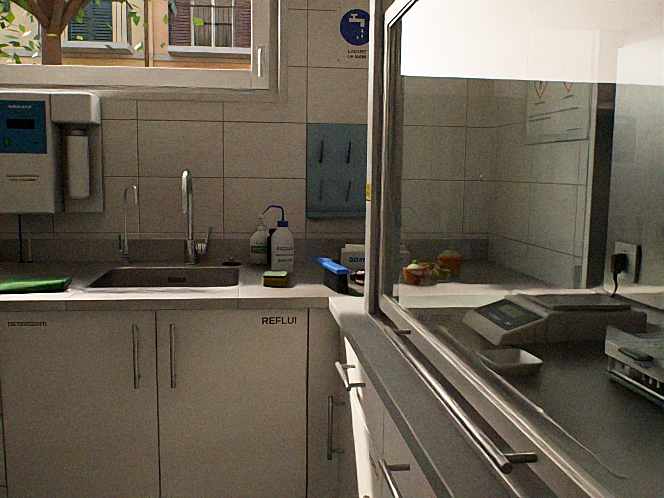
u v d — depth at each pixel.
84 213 2.222
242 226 2.296
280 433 1.716
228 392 1.684
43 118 2.024
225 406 1.688
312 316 1.691
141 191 2.237
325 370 1.714
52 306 1.567
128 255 2.155
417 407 0.876
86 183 2.113
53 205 2.067
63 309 1.571
